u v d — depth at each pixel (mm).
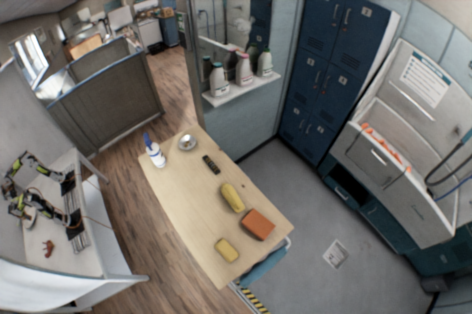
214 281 632
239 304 1215
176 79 3077
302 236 1552
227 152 1702
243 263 677
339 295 1183
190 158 979
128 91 1921
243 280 702
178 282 1313
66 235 840
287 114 1818
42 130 961
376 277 1214
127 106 2047
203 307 1192
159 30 3686
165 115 2501
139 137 2267
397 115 1318
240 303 1220
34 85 1944
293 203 1749
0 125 561
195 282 1323
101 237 1282
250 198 848
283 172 1956
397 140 1427
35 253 690
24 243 700
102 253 1198
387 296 1057
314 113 1511
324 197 1773
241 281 700
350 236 1509
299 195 1797
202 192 866
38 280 316
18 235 672
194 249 709
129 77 1810
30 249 692
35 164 709
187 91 2830
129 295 1185
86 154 1985
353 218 1616
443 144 954
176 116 2480
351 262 1355
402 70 1063
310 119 1591
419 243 944
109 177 1908
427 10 510
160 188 874
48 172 824
